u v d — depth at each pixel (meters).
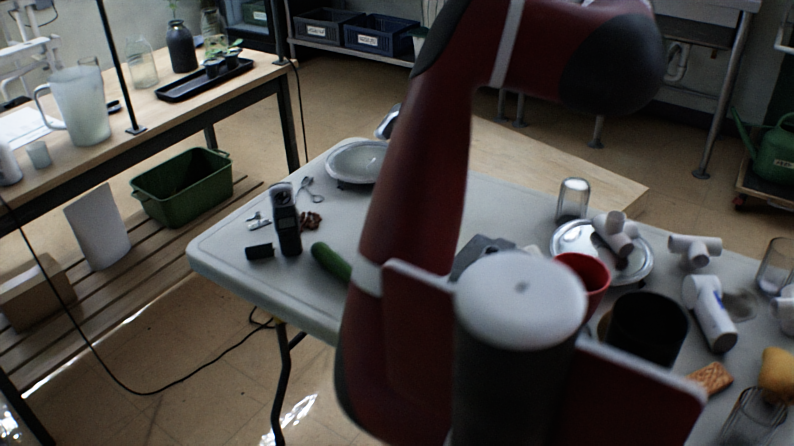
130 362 1.860
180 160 2.255
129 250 2.000
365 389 0.594
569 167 2.599
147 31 3.823
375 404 0.589
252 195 2.255
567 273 0.360
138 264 1.936
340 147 1.443
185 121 1.659
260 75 1.813
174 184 2.261
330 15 4.274
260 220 1.231
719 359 0.894
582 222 1.157
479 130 2.919
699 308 0.942
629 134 3.112
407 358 0.491
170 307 2.080
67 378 1.799
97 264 1.878
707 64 2.975
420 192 0.564
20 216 1.316
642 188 2.442
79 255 1.964
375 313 0.595
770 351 0.846
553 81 0.539
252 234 1.213
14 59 2.656
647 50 0.513
